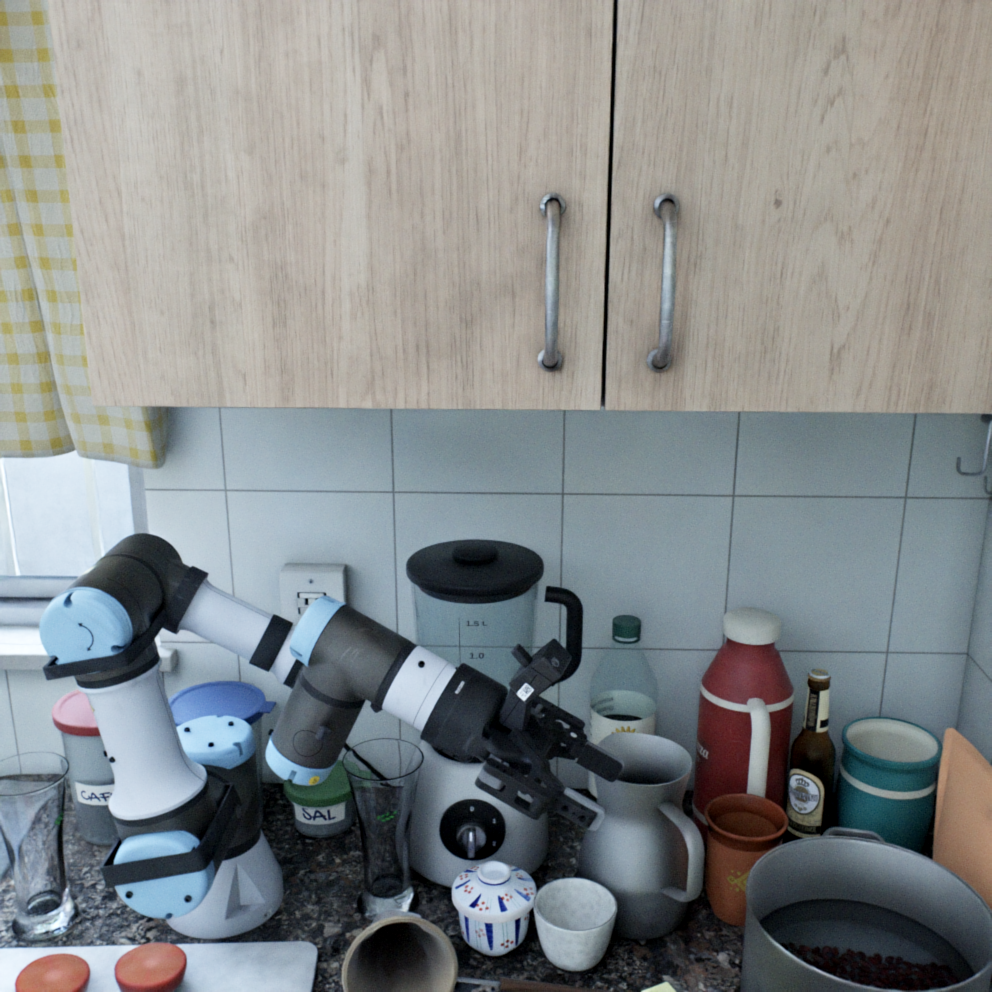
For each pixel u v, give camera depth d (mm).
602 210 909
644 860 1119
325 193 912
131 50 883
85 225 925
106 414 1252
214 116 896
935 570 1319
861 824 1260
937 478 1284
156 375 962
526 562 1178
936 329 930
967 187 895
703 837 1309
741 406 955
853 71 871
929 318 928
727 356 942
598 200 907
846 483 1289
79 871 1259
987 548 1295
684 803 1394
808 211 904
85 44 882
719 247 915
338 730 966
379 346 949
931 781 1244
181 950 1077
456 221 915
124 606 952
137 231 926
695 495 1299
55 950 1118
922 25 860
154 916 1012
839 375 944
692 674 1369
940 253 911
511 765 919
